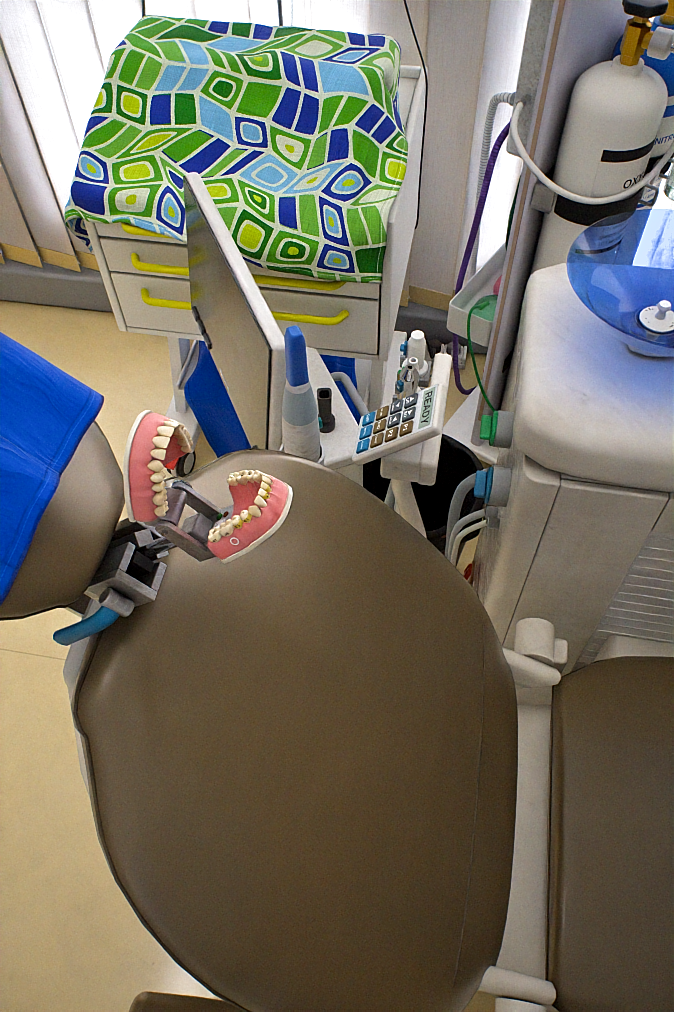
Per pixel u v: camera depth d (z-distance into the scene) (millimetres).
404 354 1033
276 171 1285
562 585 1105
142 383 2123
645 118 1139
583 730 1038
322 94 1240
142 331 1546
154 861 593
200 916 610
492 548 1207
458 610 991
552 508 968
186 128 1295
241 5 1556
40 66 1743
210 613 679
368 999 715
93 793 594
